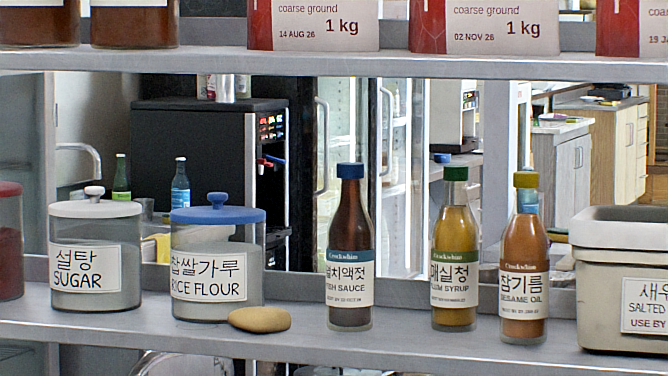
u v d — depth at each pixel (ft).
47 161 16.824
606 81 5.676
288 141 20.212
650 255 5.831
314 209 20.265
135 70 6.267
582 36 6.494
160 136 19.541
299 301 7.008
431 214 25.999
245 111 19.147
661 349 5.879
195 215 6.507
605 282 5.903
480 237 29.189
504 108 16.295
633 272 5.869
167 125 19.496
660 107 50.216
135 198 19.734
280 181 20.108
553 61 5.731
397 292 6.860
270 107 19.561
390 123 22.258
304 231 20.273
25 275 7.445
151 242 17.191
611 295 5.904
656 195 44.461
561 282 14.140
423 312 6.775
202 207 6.707
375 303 6.898
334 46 6.347
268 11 6.440
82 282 6.683
